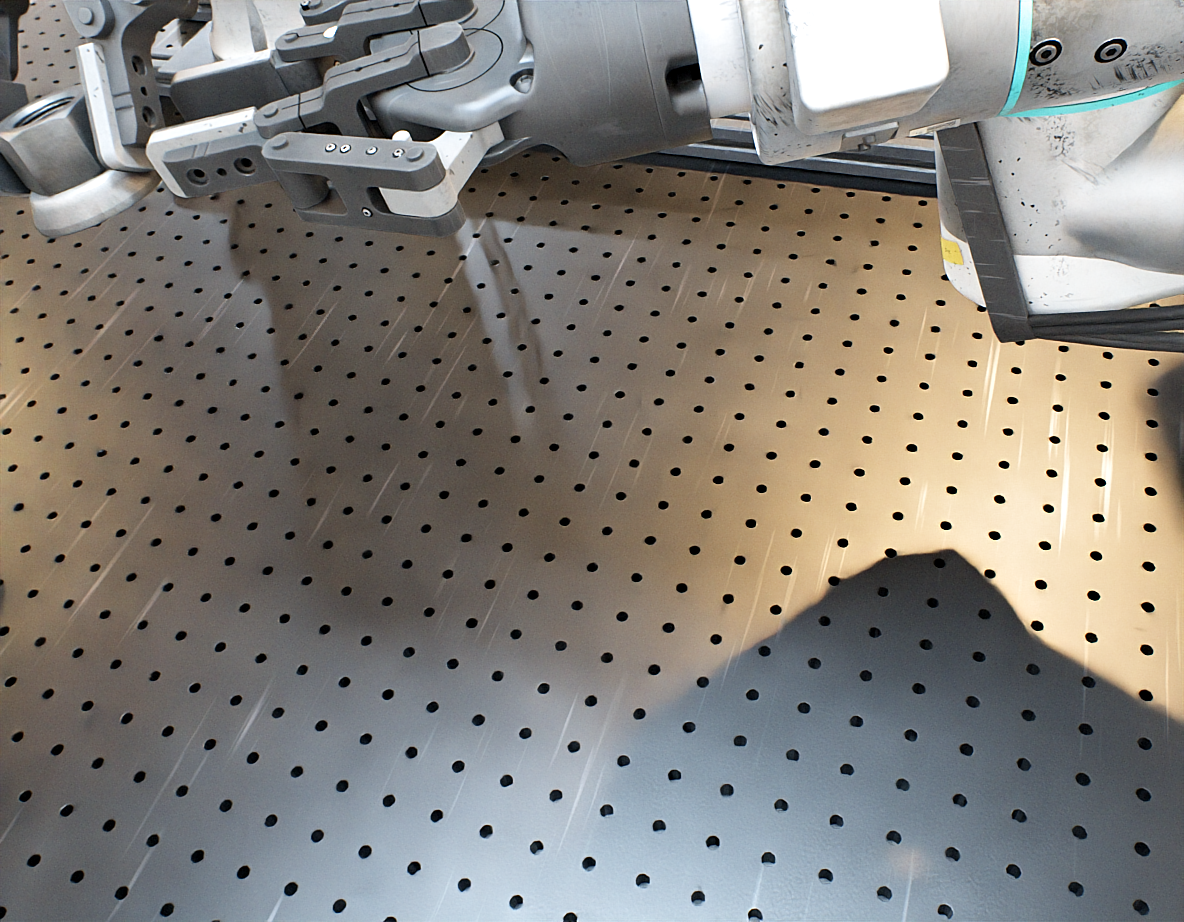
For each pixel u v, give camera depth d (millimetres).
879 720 507
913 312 682
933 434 616
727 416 640
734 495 601
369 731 529
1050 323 421
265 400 687
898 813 478
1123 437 601
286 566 600
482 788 504
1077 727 495
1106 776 479
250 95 354
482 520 607
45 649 580
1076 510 572
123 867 497
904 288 697
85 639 581
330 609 578
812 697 518
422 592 580
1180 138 378
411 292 742
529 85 303
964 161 412
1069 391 627
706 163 806
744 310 698
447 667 548
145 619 586
